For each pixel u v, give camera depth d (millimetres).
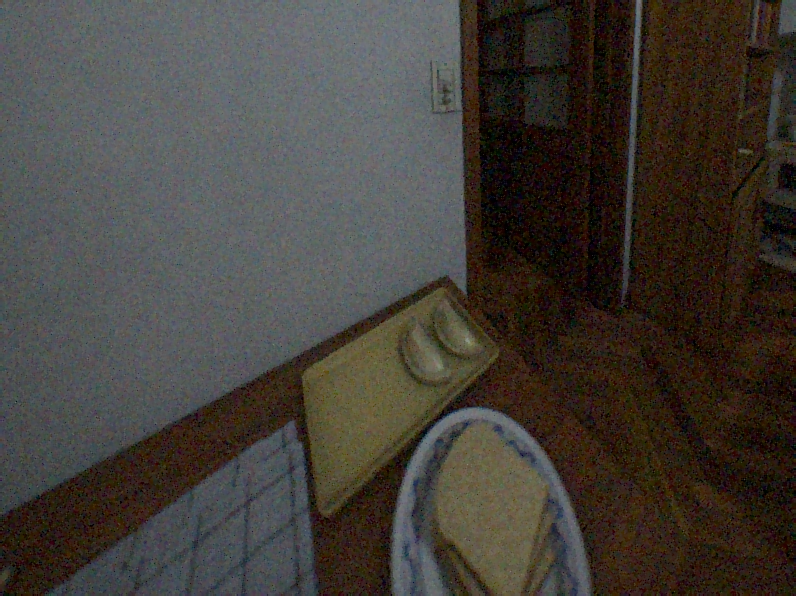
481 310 706
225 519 278
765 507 691
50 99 298
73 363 322
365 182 512
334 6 457
